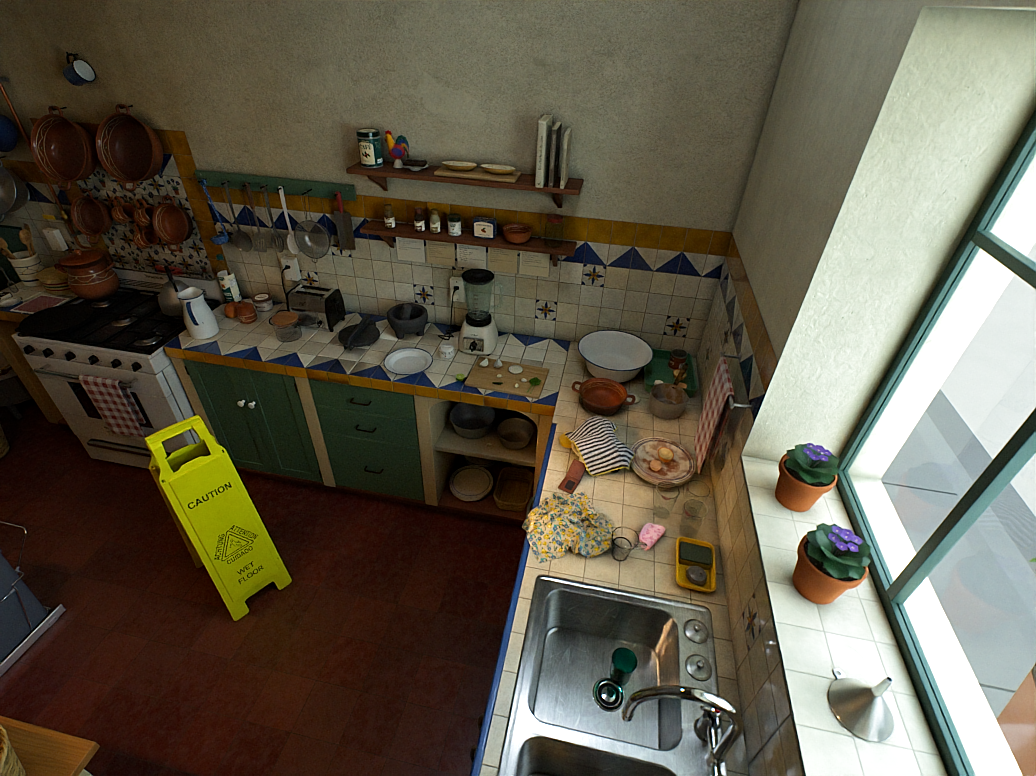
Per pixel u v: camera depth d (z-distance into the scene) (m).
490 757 1.190
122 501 2.861
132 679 2.136
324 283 2.735
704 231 2.195
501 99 2.056
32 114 2.500
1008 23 0.918
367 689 2.135
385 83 2.106
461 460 3.059
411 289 2.650
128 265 2.851
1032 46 0.930
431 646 2.284
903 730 1.001
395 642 2.293
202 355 2.466
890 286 1.219
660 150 2.049
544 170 2.035
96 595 2.421
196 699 2.084
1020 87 0.965
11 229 2.946
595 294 2.464
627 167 2.110
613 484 1.871
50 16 2.214
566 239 2.335
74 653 2.210
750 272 1.800
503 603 2.456
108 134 2.402
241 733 1.995
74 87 2.379
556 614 1.594
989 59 0.951
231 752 1.945
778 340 1.417
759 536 1.356
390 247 2.534
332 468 2.791
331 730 2.013
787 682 1.066
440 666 2.218
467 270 2.396
